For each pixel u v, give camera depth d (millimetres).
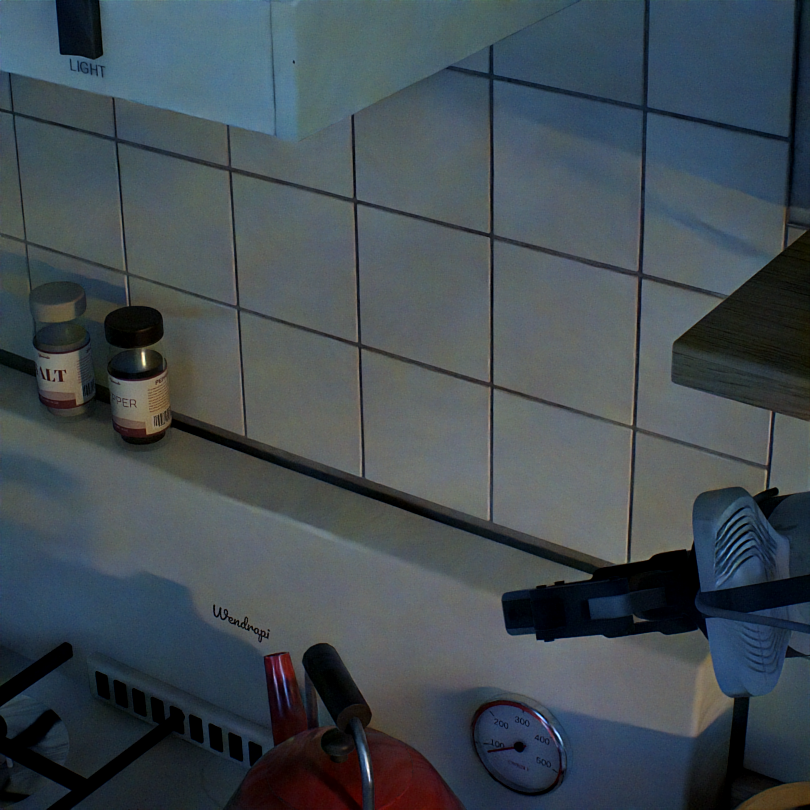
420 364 1383
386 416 1417
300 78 745
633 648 1263
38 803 1477
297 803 1230
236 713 1514
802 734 1290
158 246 1498
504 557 1362
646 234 1230
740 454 1244
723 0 1140
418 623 1369
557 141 1246
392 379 1401
